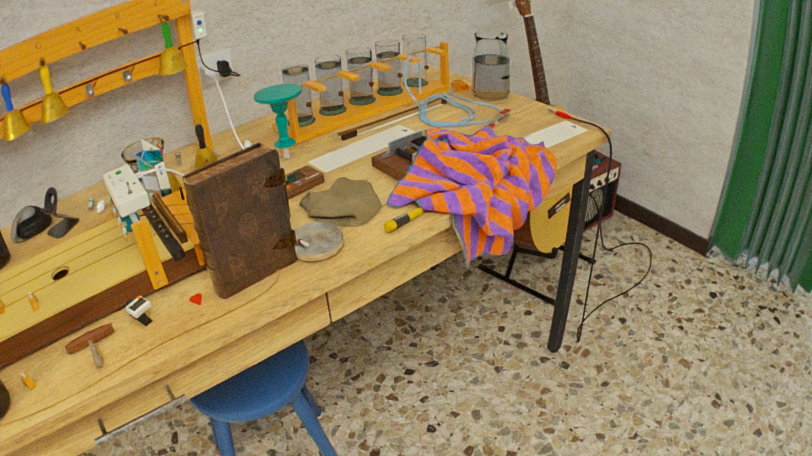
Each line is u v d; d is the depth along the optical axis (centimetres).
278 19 132.6
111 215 98.9
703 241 200.1
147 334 74.7
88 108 109.5
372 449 142.4
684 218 205.7
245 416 100.2
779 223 177.7
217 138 131.5
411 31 162.0
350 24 147.3
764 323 166.3
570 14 208.9
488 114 134.0
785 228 165.8
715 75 169.4
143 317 76.6
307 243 90.8
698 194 195.8
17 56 83.0
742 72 159.3
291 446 143.5
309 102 125.3
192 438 144.8
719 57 164.8
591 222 222.1
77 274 78.2
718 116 175.3
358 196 103.0
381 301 193.4
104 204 107.0
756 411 135.6
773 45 145.6
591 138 121.4
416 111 137.3
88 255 82.5
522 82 206.6
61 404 62.5
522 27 193.4
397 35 159.4
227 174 72.9
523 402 152.7
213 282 80.2
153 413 71.3
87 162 114.7
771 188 169.9
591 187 206.7
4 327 67.2
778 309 171.0
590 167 131.4
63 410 61.7
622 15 191.6
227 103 134.0
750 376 147.7
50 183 109.7
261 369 110.0
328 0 139.3
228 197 74.5
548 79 216.7
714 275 191.7
